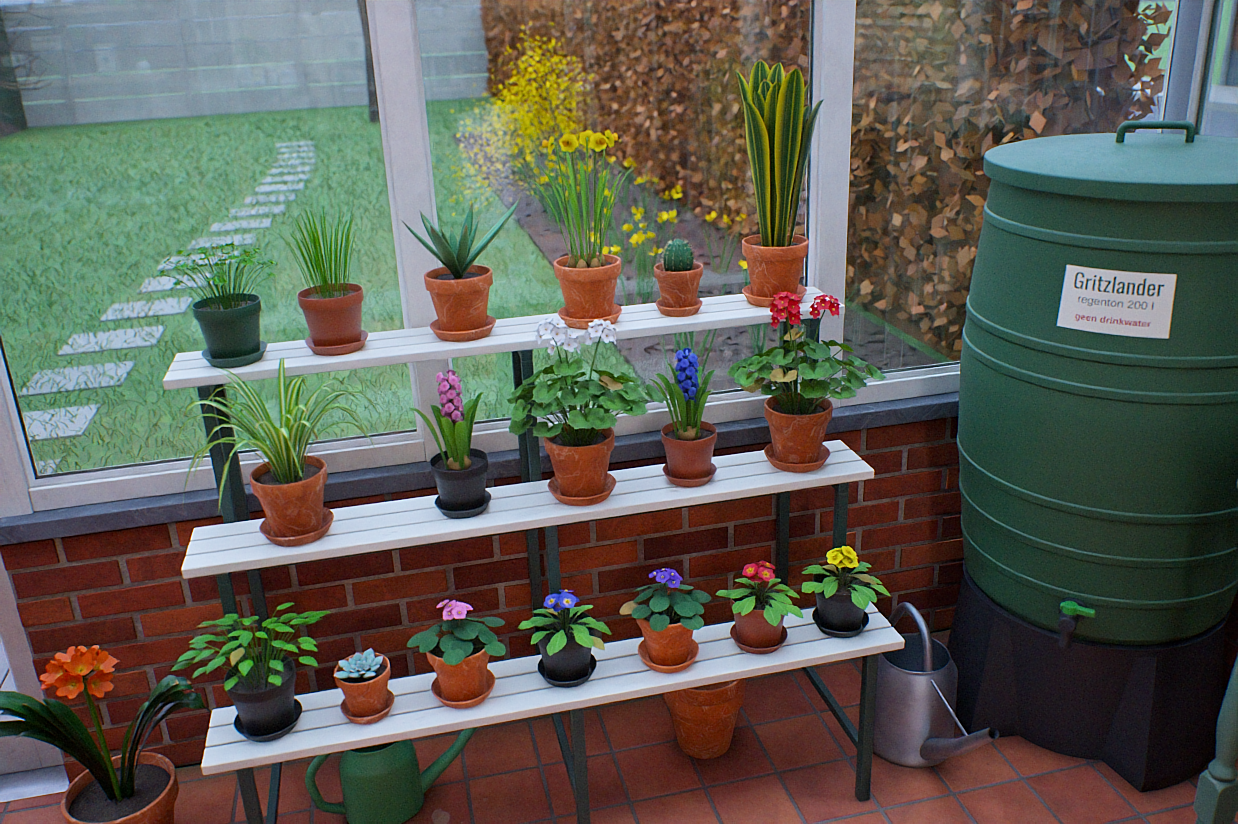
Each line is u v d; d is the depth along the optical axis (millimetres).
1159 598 1813
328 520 1767
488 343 1804
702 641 1882
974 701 2091
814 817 1940
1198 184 1540
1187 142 1761
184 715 2105
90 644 2001
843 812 1949
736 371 1858
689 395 1833
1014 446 1831
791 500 2257
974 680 2088
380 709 1711
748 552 2279
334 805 1953
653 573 1781
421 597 2136
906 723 2022
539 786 2048
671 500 1819
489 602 2172
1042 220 1701
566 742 1989
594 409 1703
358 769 1906
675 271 1889
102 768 1817
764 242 1920
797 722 2196
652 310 1957
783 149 1829
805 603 2363
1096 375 1686
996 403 1846
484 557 2133
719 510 2225
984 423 1892
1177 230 1581
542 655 1770
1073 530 1803
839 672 2352
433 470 1757
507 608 2192
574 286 1830
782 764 2078
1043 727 2063
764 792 2007
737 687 2034
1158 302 1614
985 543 1984
